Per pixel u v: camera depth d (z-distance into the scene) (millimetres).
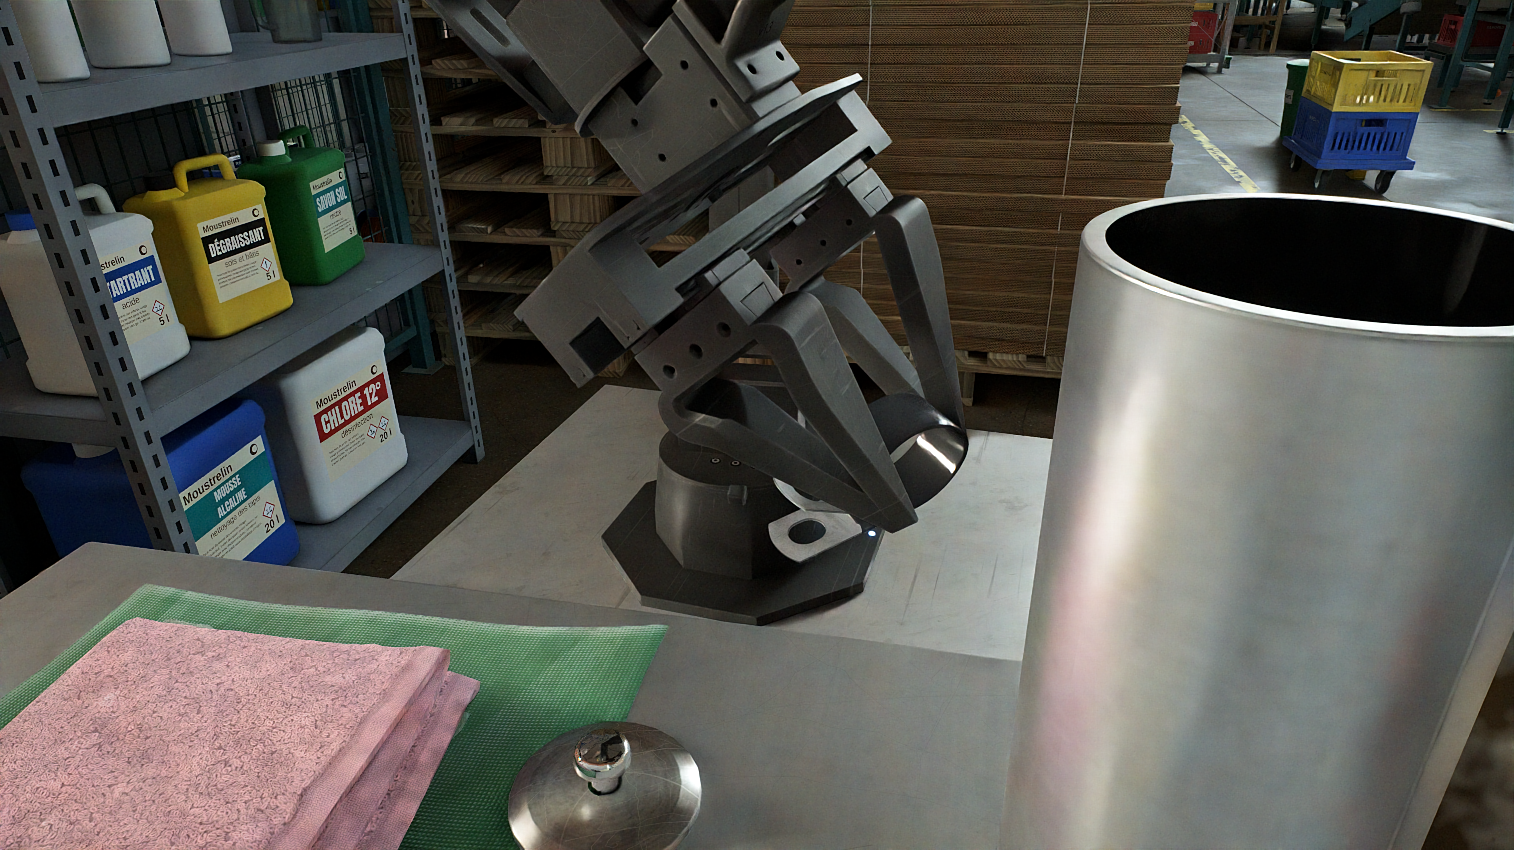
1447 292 90
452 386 2757
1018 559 708
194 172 2032
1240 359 68
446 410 2615
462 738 371
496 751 365
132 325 1448
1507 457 66
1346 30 8900
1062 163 2272
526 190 2580
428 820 337
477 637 425
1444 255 89
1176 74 2142
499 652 415
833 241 303
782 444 265
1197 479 74
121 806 308
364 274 1947
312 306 1778
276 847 296
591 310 221
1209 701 80
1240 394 69
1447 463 66
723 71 243
